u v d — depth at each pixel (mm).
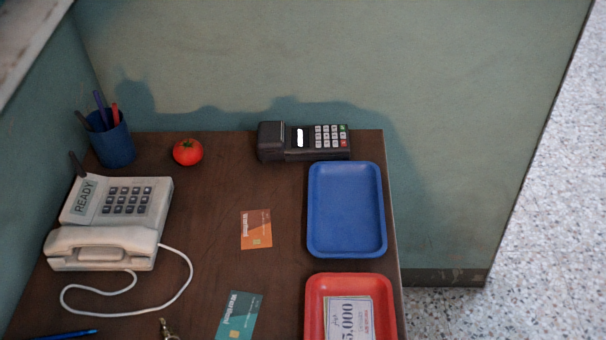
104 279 870
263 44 1075
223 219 948
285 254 889
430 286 1715
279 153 1020
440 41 1060
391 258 875
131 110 1212
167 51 1094
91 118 1023
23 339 802
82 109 1078
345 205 953
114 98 1188
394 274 854
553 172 2045
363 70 1115
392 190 1385
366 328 779
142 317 819
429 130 1231
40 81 924
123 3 1019
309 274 860
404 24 1035
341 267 867
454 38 1054
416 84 1137
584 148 2128
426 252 1580
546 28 1034
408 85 1139
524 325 1615
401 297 825
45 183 936
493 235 1511
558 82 1124
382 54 1085
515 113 1188
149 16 1038
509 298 1679
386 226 922
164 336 786
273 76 1132
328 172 1007
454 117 1201
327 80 1136
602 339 1574
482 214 1445
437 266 1632
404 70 1112
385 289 814
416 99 1166
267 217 946
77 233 857
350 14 1022
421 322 1634
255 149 1071
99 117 1036
